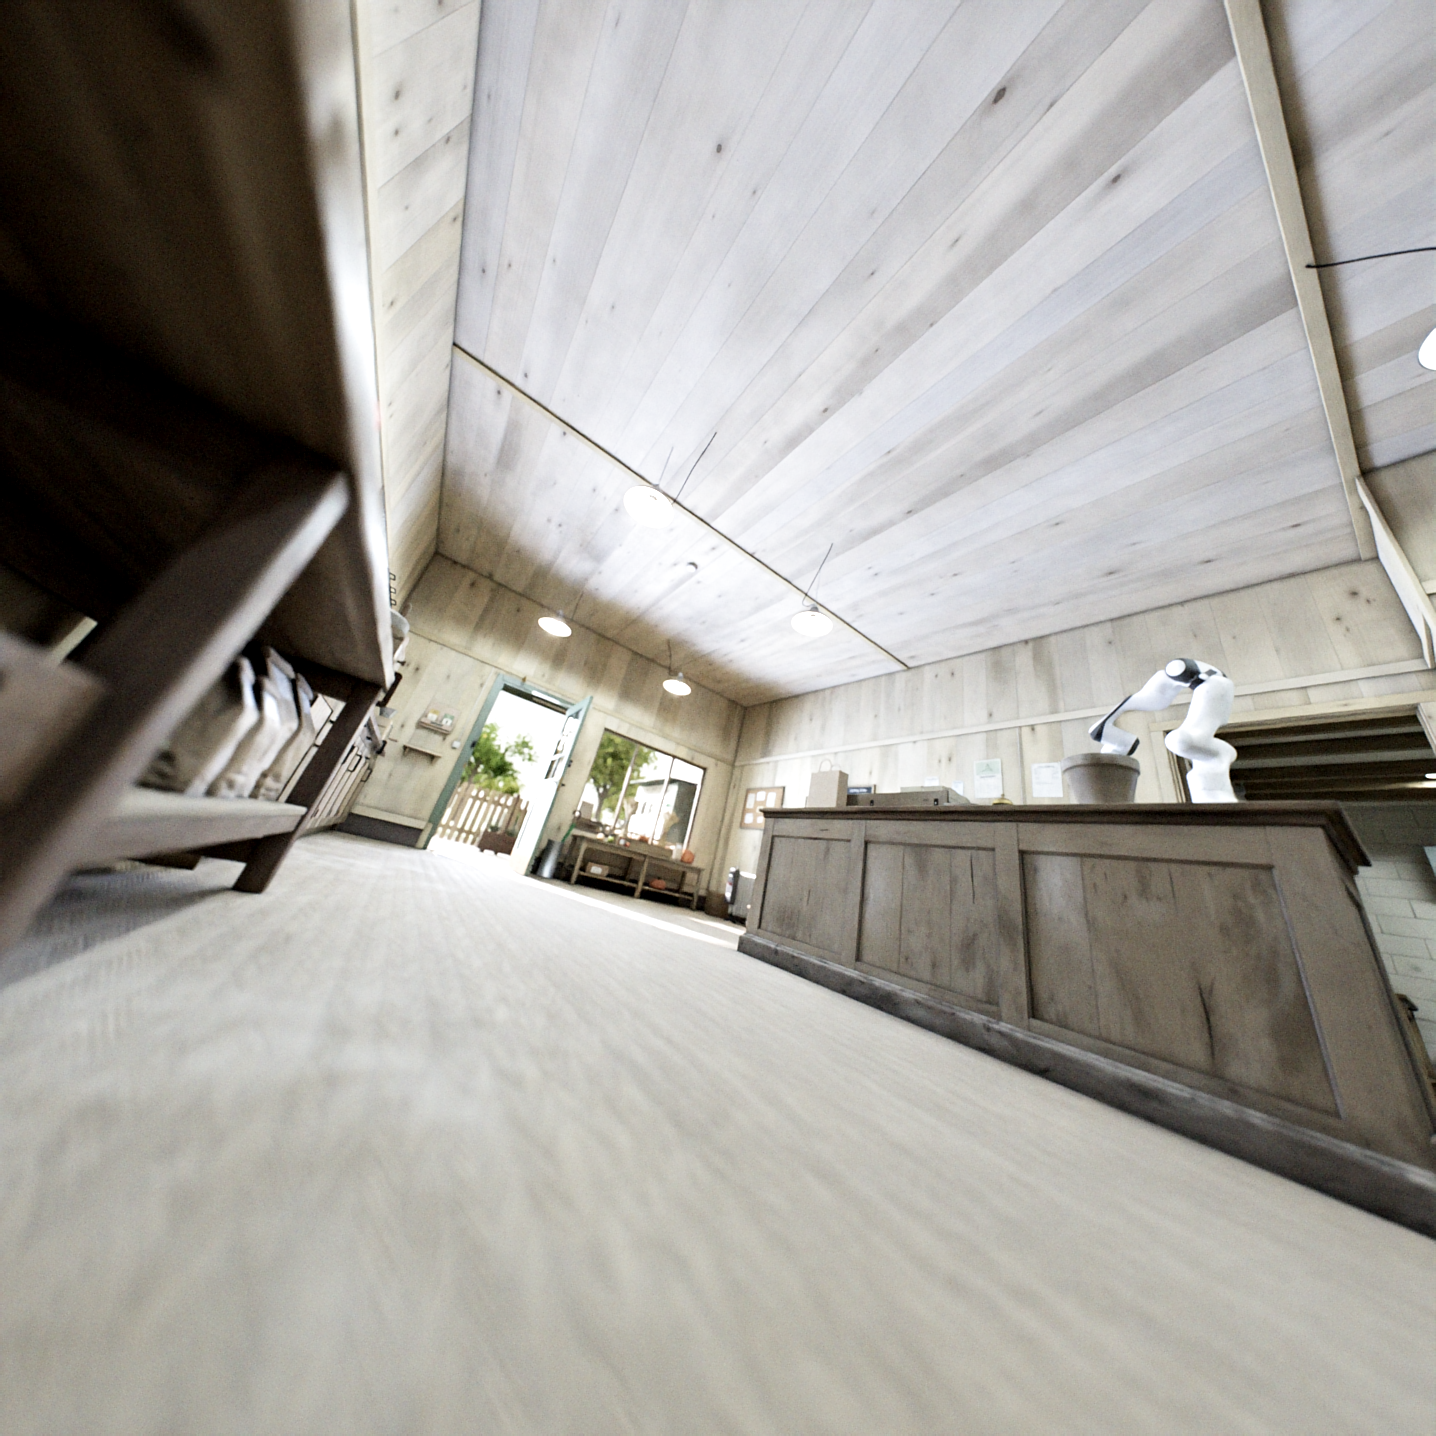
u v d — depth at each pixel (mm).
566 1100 635
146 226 376
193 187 342
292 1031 637
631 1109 654
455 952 1236
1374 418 2137
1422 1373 510
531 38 1731
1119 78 1498
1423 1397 474
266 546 531
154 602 470
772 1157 620
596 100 1836
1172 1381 416
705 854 6809
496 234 2351
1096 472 2693
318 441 560
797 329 2402
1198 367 2129
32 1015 532
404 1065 622
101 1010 575
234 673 831
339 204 348
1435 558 2058
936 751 4580
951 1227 563
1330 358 1975
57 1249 300
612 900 4350
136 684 449
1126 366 2194
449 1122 526
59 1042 498
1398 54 1348
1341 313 1856
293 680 1347
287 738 1210
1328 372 2018
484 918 1829
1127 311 2013
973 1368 379
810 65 1628
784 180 1909
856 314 2277
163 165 334
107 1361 252
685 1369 323
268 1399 253
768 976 2142
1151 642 3473
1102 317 2052
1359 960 1119
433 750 5112
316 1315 300
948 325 2222
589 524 4355
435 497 4384
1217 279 1856
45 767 407
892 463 2973
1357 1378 478
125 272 417
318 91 288
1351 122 1466
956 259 1998
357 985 852
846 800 2809
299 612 1127
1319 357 1980
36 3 273
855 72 1617
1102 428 2469
